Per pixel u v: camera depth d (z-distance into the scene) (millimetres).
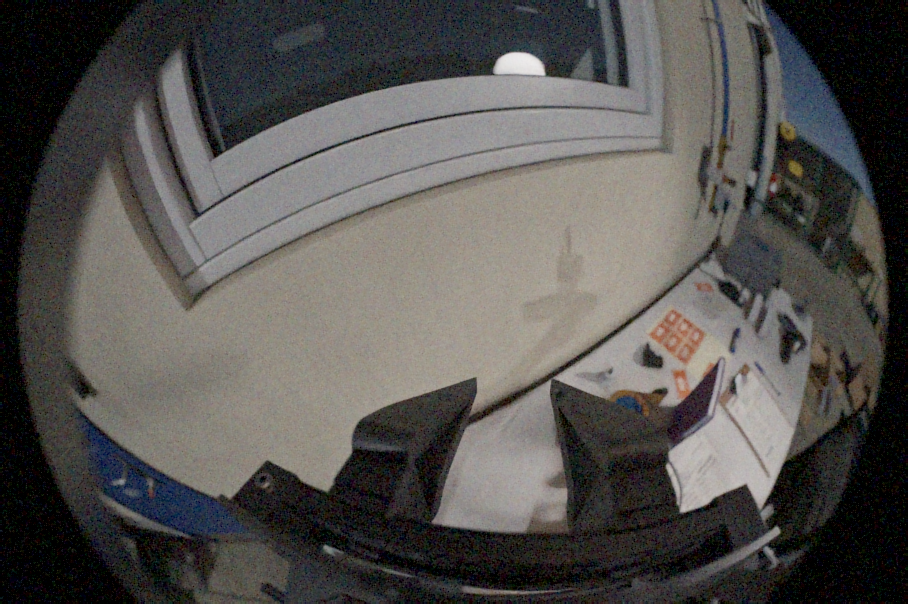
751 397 397
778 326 496
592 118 315
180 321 206
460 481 489
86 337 107
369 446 69
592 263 476
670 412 482
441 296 362
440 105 255
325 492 58
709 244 892
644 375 578
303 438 419
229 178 199
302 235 263
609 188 378
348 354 351
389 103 233
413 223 283
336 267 273
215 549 665
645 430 57
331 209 261
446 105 258
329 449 475
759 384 407
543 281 439
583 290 516
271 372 309
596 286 533
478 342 459
